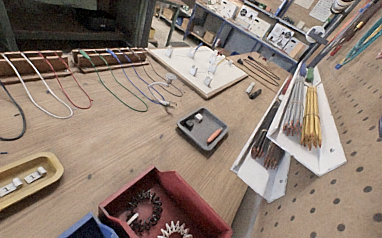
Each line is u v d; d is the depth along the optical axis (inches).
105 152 12.24
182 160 14.47
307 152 7.85
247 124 23.41
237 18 130.50
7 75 13.31
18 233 7.75
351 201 4.86
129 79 20.00
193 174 13.89
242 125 22.68
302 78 16.97
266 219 8.02
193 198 9.99
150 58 26.29
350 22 21.87
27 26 56.87
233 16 132.05
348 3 37.22
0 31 50.59
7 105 11.88
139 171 12.22
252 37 116.90
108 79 18.43
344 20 46.38
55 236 8.15
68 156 11.03
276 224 7.08
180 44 138.03
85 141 12.24
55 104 13.49
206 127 19.04
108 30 79.26
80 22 73.42
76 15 75.99
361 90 9.25
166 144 15.05
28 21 59.23
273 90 40.26
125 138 13.79
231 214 12.65
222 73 32.63
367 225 4.04
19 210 8.31
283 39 120.03
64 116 13.03
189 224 10.82
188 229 10.21
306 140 8.01
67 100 14.23
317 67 29.04
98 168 11.24
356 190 4.98
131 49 22.19
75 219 8.90
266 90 37.90
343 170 6.03
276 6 120.90
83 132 12.69
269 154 10.93
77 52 17.41
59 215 8.76
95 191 10.20
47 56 15.55
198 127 18.46
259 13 128.42
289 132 8.05
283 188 8.60
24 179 9.19
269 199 9.04
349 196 5.04
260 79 42.46
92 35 73.04
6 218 7.94
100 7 81.48
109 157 12.09
